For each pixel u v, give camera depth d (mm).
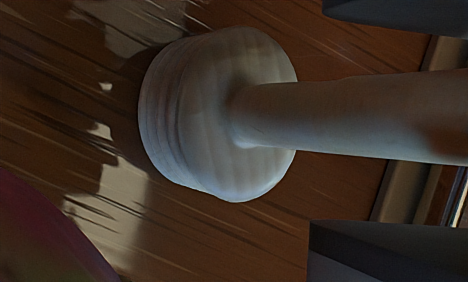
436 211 149
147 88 139
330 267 60
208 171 120
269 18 150
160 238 144
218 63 119
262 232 151
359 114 83
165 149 130
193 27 145
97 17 139
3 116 134
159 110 129
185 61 124
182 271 146
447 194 149
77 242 67
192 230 146
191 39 131
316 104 92
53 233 62
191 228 146
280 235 153
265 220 151
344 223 66
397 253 50
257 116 108
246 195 122
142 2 142
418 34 162
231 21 148
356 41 157
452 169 150
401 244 55
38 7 135
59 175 137
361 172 158
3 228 56
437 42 160
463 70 70
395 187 157
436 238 61
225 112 119
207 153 119
